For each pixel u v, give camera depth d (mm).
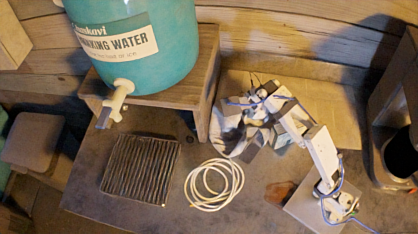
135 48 489
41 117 1243
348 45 714
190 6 524
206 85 660
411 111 461
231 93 857
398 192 609
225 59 878
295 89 844
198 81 635
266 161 721
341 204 545
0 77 1307
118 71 544
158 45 509
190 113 830
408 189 589
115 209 678
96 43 477
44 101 1448
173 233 634
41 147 1131
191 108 609
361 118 761
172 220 653
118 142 770
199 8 734
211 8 726
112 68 540
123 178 723
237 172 706
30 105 1550
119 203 688
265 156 729
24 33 917
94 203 691
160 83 597
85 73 1118
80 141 1874
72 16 441
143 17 439
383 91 634
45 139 1155
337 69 794
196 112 638
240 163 725
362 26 647
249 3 685
